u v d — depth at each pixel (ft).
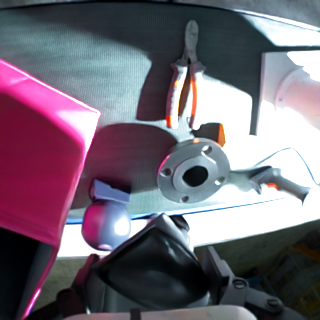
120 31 0.931
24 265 0.967
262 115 1.285
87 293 0.354
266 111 1.273
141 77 1.081
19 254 0.998
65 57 0.948
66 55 0.944
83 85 1.047
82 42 0.926
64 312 0.284
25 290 0.802
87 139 0.808
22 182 0.427
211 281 0.414
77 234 1.485
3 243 0.983
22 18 0.800
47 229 0.380
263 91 1.193
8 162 0.443
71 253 1.334
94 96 1.092
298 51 1.116
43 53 0.913
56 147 0.628
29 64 0.925
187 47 0.994
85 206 1.518
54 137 0.661
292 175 1.756
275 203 1.837
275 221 1.635
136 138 1.281
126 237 1.161
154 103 1.177
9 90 0.725
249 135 1.416
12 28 0.813
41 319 0.281
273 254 8.676
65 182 0.526
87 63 0.988
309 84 1.018
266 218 1.671
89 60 0.982
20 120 0.609
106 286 5.693
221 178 1.366
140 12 0.895
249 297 0.324
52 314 0.294
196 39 0.976
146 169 1.424
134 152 1.334
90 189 1.373
